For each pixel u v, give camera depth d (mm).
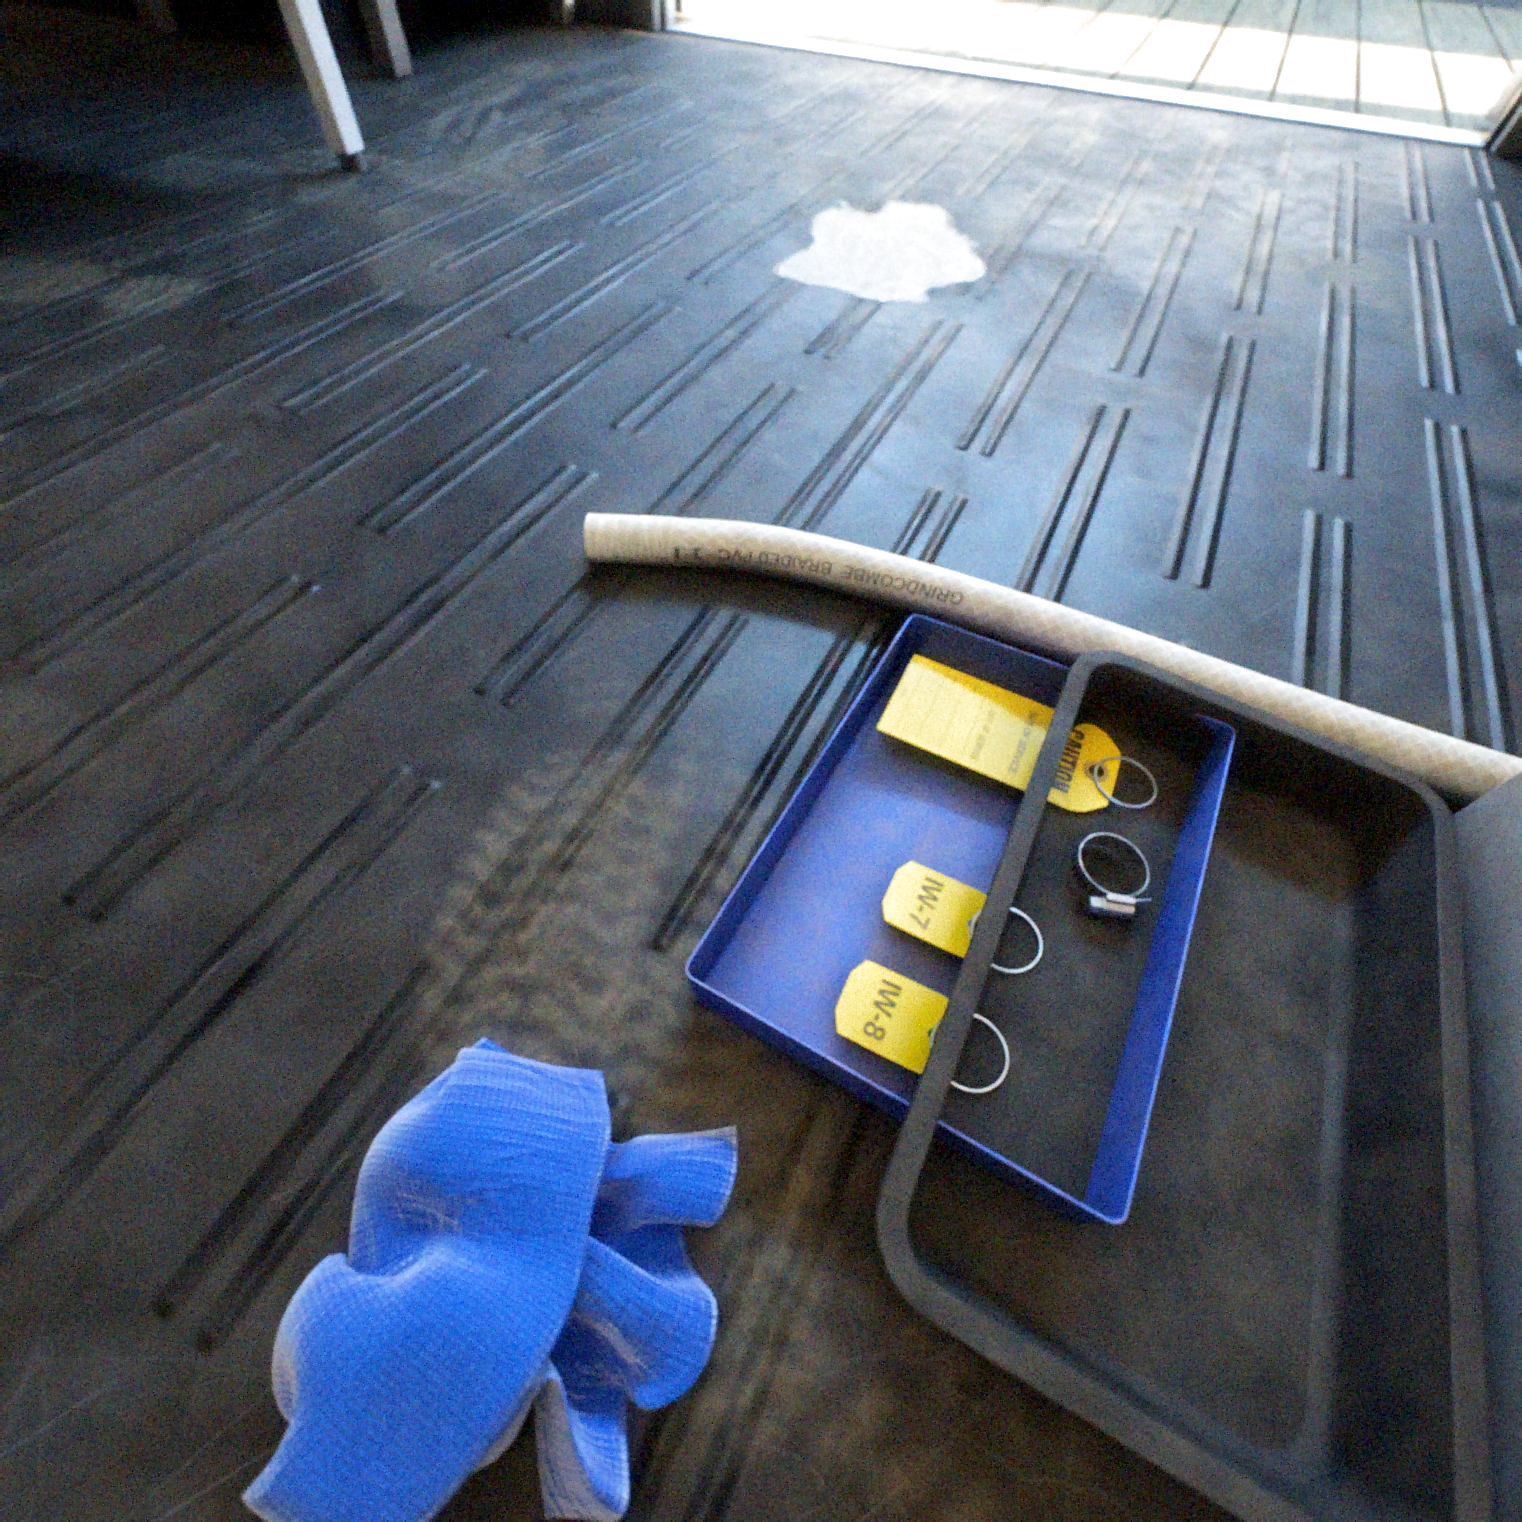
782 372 691
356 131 970
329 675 456
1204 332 757
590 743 428
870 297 790
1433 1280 251
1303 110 1246
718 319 754
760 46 1468
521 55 1388
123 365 676
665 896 372
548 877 377
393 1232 256
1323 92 1339
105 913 361
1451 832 350
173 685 448
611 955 353
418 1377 219
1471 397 688
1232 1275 278
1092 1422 217
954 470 601
